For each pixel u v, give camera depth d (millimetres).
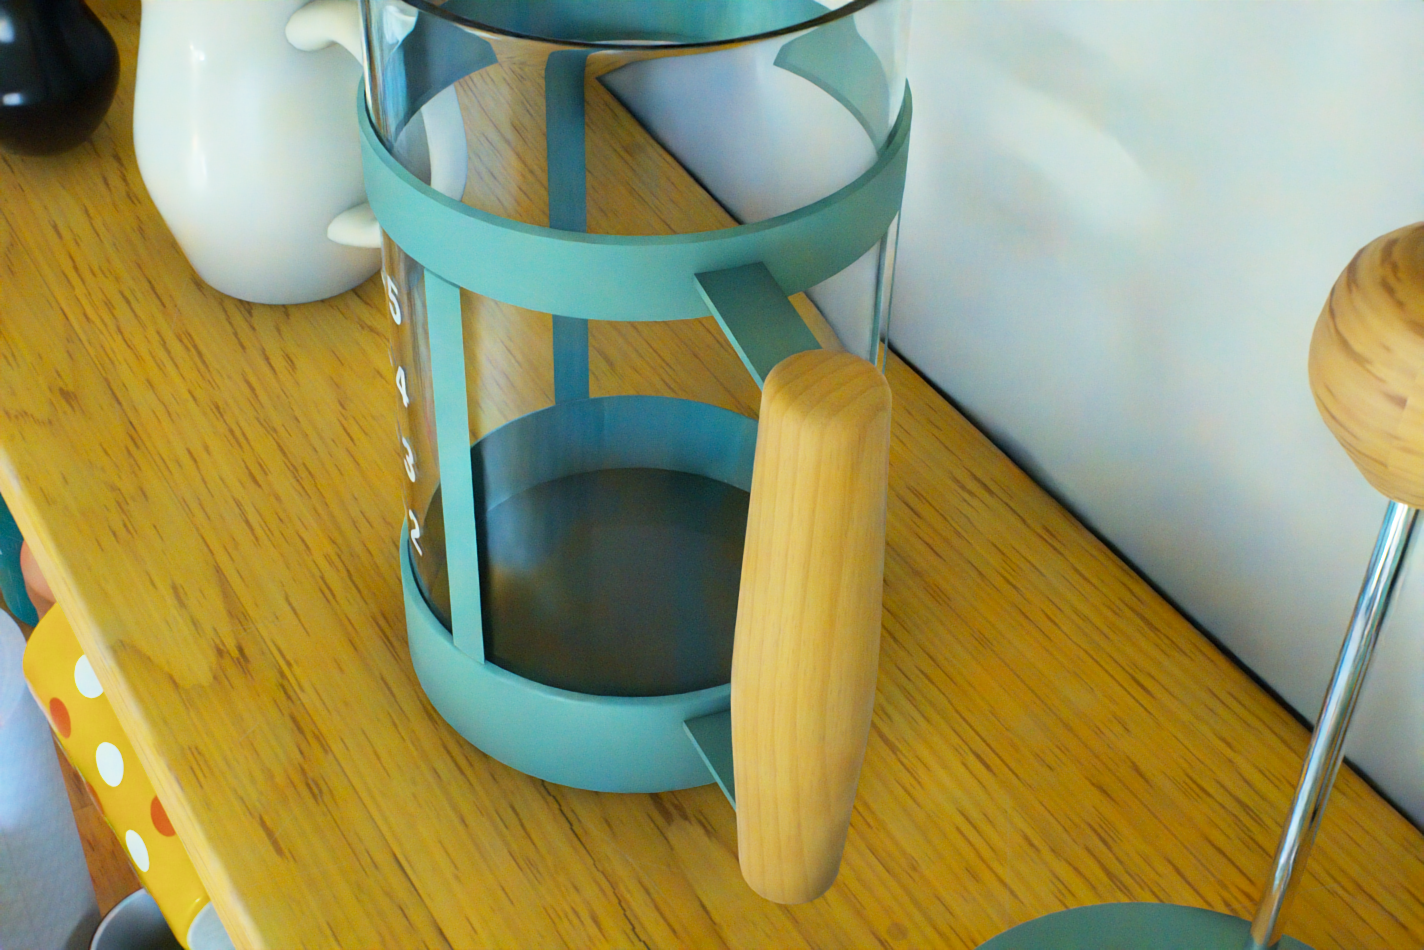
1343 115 372
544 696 396
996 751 427
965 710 436
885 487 304
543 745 405
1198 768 425
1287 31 378
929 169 497
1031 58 447
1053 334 474
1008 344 492
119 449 495
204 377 518
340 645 446
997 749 428
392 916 391
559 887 397
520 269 331
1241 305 414
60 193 581
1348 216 380
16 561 1151
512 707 402
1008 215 474
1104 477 475
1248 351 416
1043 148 454
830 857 354
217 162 503
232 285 536
